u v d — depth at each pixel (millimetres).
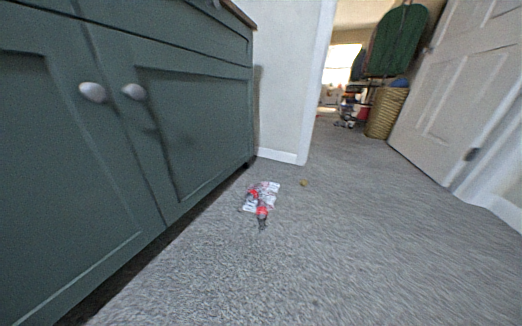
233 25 536
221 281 410
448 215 665
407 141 1281
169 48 347
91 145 263
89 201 276
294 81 873
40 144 210
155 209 402
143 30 293
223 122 616
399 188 854
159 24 317
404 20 1549
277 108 986
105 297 362
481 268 452
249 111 795
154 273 419
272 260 467
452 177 831
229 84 599
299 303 371
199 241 516
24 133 196
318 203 717
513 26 636
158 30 318
